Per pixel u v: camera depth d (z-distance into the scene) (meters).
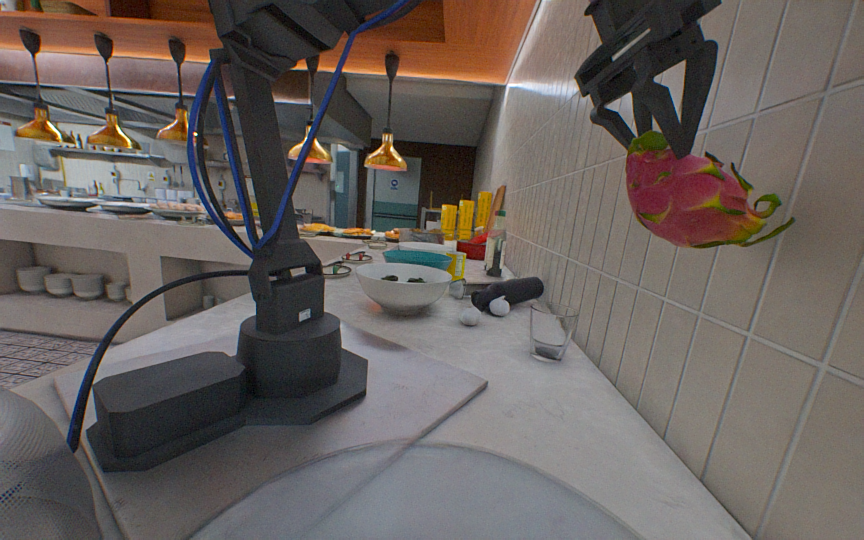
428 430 0.388
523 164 1.539
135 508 0.259
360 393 0.429
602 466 0.363
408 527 0.274
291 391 0.401
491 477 0.334
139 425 0.295
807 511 0.255
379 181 8.028
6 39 2.537
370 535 0.265
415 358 0.558
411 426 0.385
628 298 0.536
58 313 2.355
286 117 4.853
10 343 2.284
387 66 2.160
